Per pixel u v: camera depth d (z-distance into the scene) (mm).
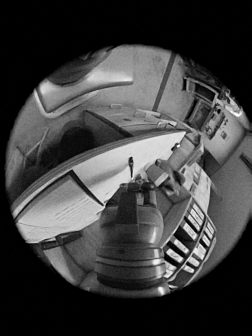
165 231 417
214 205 1219
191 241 342
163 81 542
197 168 1340
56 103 68
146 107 898
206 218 415
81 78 56
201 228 374
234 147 1017
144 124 319
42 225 65
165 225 500
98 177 149
